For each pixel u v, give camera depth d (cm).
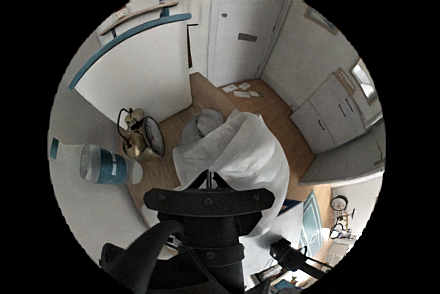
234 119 19.2
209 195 6.9
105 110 11.0
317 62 38.8
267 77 122.8
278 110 113.9
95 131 14.4
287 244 19.0
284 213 29.9
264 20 30.1
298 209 30.3
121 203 15.7
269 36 54.3
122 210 14.4
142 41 6.0
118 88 10.4
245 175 14.0
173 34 8.1
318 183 54.0
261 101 115.3
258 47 72.1
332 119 50.6
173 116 30.4
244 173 13.5
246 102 111.2
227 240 5.1
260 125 15.7
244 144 13.6
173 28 6.8
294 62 67.4
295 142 99.7
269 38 57.8
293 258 9.1
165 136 27.9
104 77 5.8
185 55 14.5
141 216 20.2
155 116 25.4
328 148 66.9
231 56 77.2
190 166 19.5
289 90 104.7
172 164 25.4
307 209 70.5
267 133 15.6
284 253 14.9
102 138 17.8
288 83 98.7
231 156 13.2
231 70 98.7
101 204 8.4
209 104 33.0
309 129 87.5
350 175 19.6
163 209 5.4
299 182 81.4
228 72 100.0
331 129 56.0
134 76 11.2
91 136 12.2
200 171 19.1
